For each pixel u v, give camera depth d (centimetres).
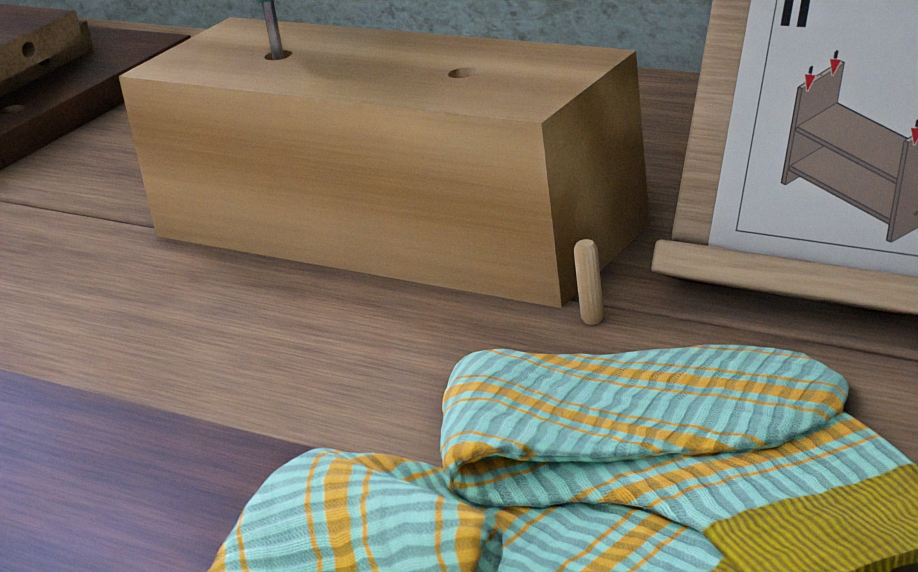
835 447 47.1
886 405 49.6
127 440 50.3
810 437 47.7
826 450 47.0
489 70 59.5
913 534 42.8
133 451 49.7
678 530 44.6
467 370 51.2
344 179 60.4
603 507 46.0
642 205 61.9
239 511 46.1
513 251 57.6
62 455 50.0
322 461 44.3
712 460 46.8
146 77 63.8
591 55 59.6
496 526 41.0
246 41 66.2
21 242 68.7
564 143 56.0
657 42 79.6
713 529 43.7
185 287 62.9
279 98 60.3
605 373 51.5
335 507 42.5
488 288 59.1
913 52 53.2
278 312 60.1
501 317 57.6
